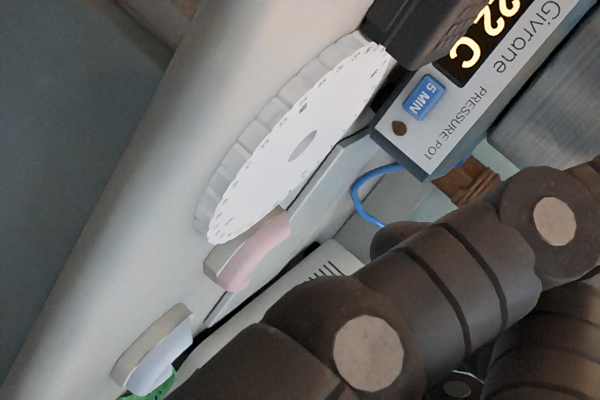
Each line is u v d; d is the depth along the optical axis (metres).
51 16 0.345
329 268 0.828
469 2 0.338
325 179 0.560
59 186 0.380
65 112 0.361
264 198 0.426
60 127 0.366
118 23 0.333
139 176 0.322
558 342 0.141
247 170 0.350
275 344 0.117
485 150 0.879
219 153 0.332
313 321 0.120
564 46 0.466
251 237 0.462
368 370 0.117
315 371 0.113
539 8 0.441
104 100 0.346
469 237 0.134
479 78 0.471
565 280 0.138
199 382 0.116
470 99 0.478
